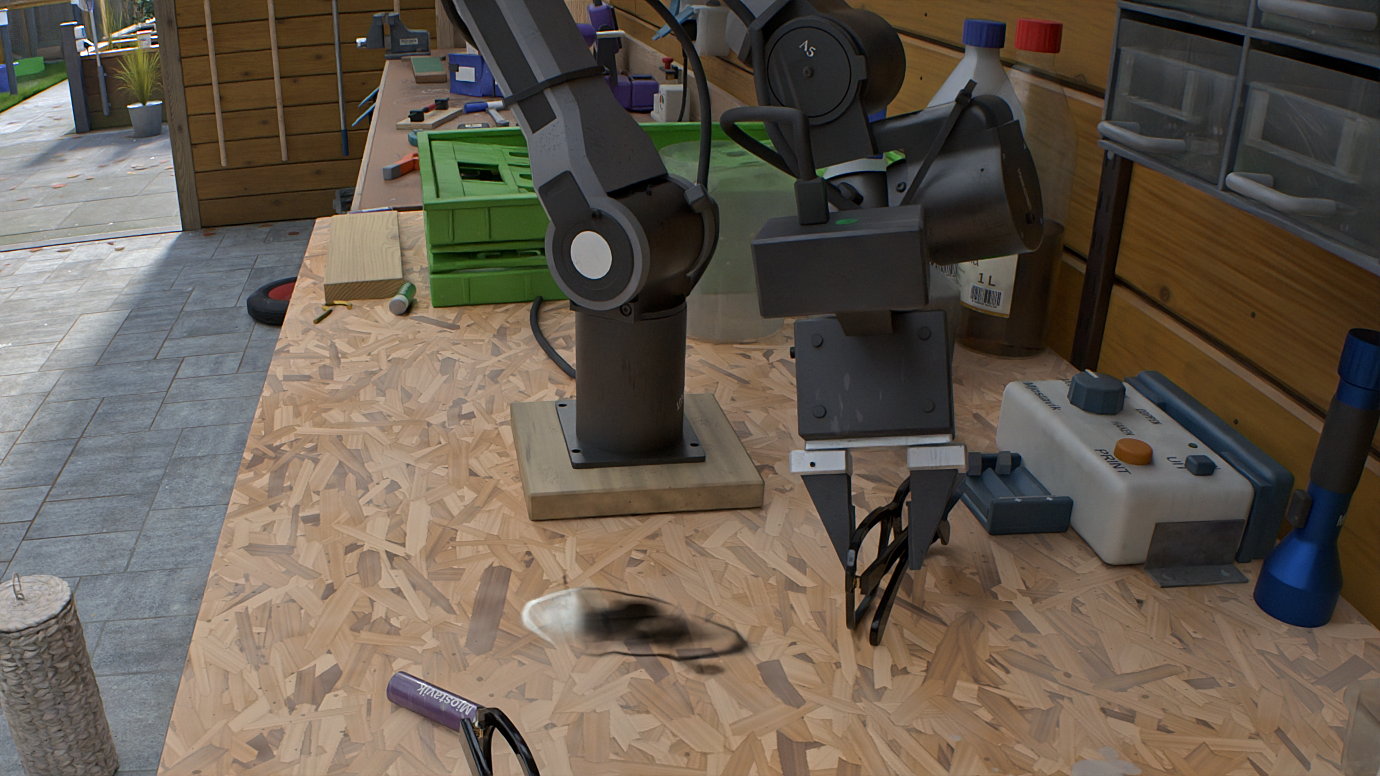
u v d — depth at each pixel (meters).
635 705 0.526
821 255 0.436
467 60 2.406
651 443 0.686
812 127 0.530
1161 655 0.549
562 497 0.659
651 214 0.616
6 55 9.768
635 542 0.647
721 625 0.577
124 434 3.202
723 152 1.234
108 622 2.393
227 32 4.664
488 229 0.956
